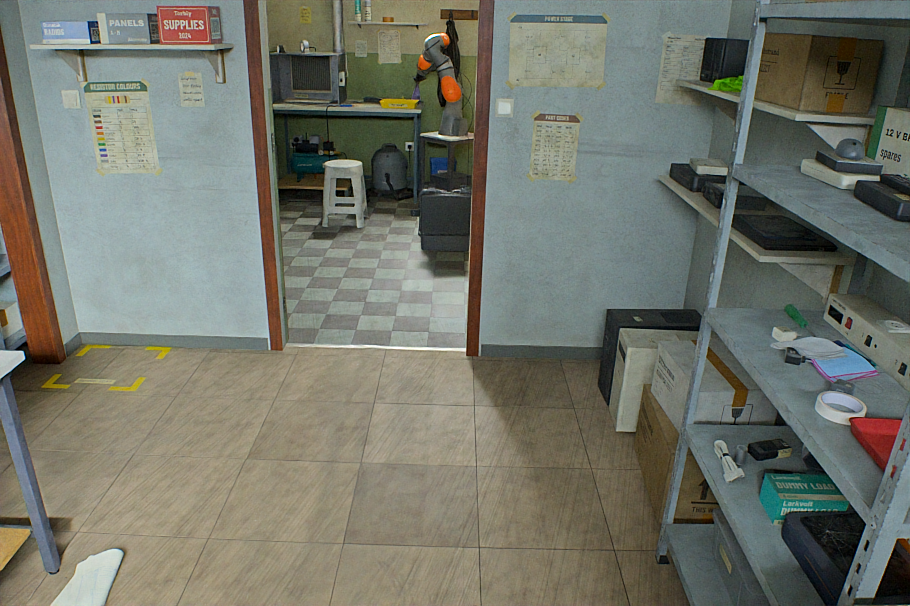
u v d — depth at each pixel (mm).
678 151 3126
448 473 2621
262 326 3484
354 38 6395
